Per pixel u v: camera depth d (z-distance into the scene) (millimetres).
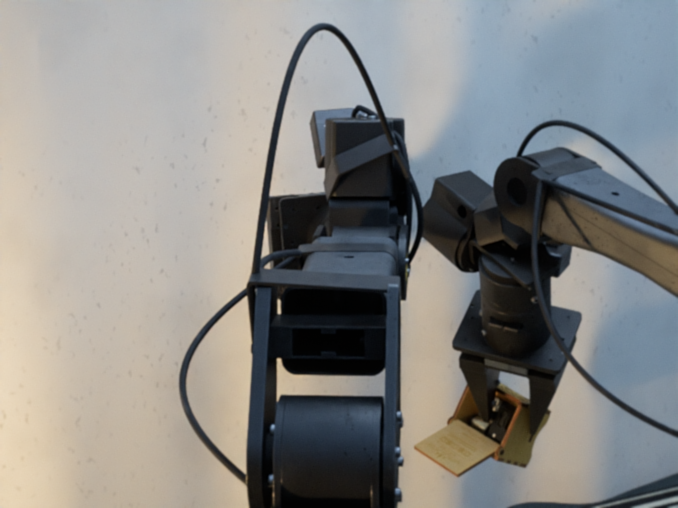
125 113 1228
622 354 1500
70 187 1220
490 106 1364
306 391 1368
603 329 1478
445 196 1219
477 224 1185
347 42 893
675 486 1570
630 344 1504
